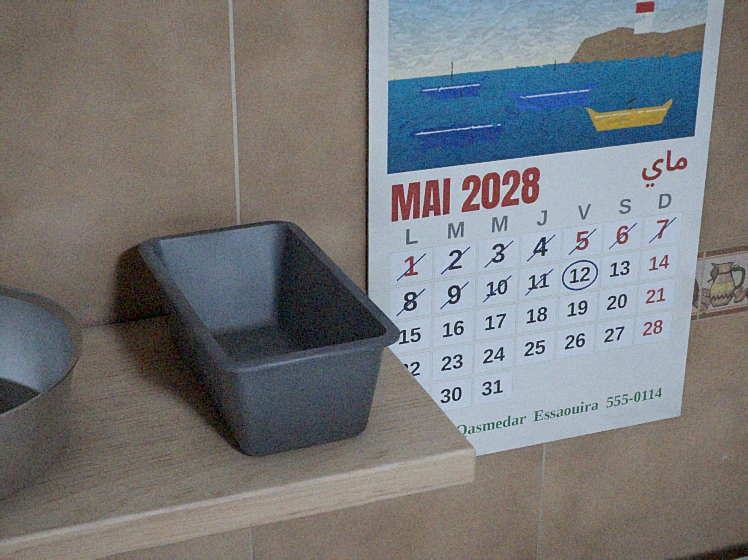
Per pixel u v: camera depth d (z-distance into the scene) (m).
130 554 1.046
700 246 1.124
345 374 0.793
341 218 1.000
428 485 0.812
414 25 0.956
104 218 0.937
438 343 1.064
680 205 1.095
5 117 0.887
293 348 0.925
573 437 1.154
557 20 0.994
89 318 0.961
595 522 1.200
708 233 1.122
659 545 1.237
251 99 0.941
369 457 0.805
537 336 1.095
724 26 1.052
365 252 1.018
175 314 0.886
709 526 1.250
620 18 1.011
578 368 1.121
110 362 0.911
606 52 1.018
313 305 0.901
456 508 1.140
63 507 0.757
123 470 0.791
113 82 0.903
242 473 0.789
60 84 0.892
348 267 1.017
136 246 0.953
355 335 0.839
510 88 1.001
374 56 0.955
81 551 0.747
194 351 0.858
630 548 1.226
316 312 0.897
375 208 1.000
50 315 0.850
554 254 1.070
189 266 0.930
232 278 0.943
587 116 1.033
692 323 1.152
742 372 1.193
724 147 1.095
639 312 1.121
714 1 1.034
